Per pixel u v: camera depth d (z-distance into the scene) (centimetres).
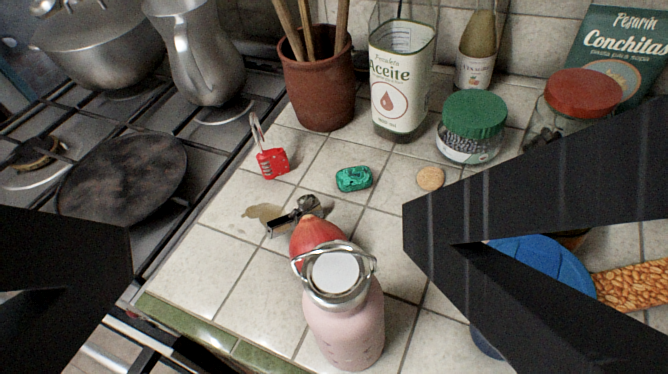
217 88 66.9
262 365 39.9
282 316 43.1
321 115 58.2
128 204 56.0
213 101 68.8
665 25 46.5
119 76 73.7
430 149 57.1
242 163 59.5
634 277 40.2
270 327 42.4
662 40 46.4
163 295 46.3
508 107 61.1
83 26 69.4
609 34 48.4
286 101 73.4
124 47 70.7
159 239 56.5
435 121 60.9
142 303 45.9
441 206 6.3
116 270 6.4
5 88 193.6
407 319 41.3
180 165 60.2
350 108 60.4
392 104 52.6
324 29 58.0
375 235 48.6
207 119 73.2
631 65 49.4
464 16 62.3
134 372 60.4
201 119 73.4
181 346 62.1
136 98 80.9
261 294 45.1
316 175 56.2
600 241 44.7
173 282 47.3
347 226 49.9
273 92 76.8
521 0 57.0
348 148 59.1
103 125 76.1
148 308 45.4
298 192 54.5
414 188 52.7
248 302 44.6
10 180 68.0
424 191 52.2
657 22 46.8
